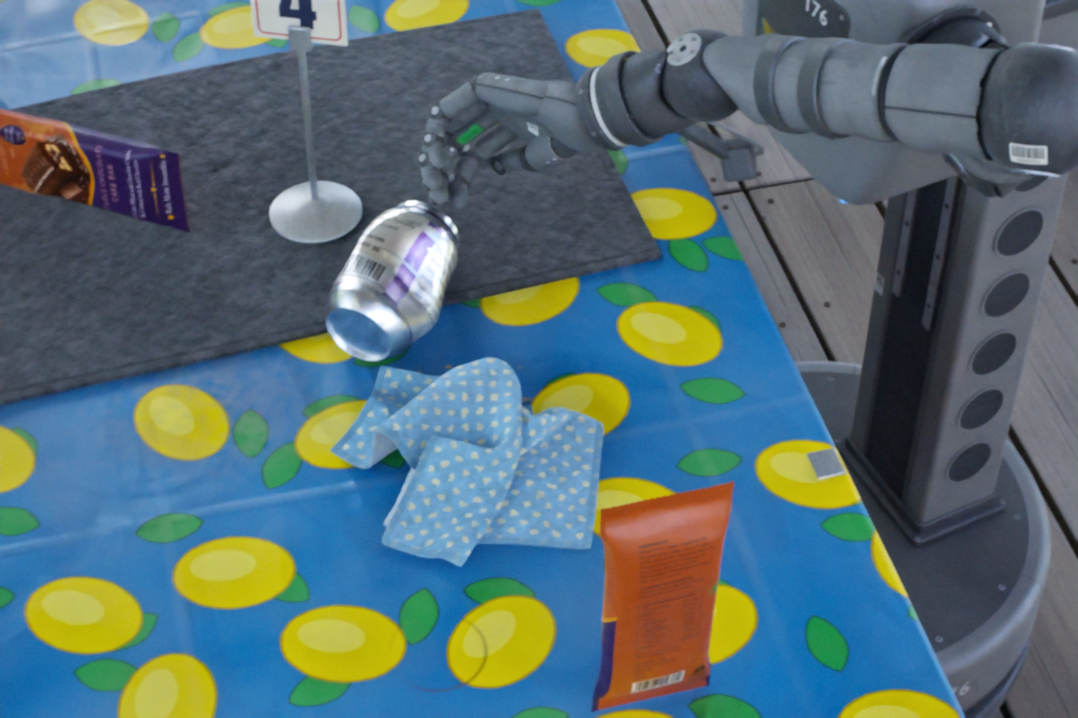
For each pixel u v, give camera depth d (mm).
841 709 1258
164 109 1676
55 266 1539
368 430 1412
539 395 1450
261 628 1301
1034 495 2082
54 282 1526
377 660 1284
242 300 1511
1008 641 1964
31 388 1444
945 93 1205
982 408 1940
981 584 1996
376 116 1667
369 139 1646
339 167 1621
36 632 1295
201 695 1263
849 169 1600
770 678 1275
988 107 1187
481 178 1612
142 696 1261
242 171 1619
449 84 1698
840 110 1258
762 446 1417
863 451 2088
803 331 2568
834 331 2567
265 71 1713
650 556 1136
